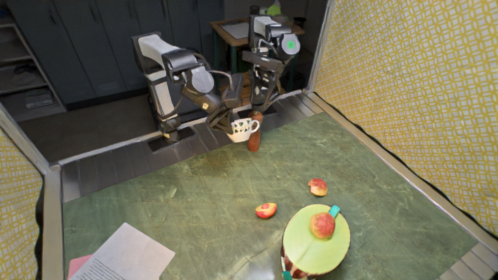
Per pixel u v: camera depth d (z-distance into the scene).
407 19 0.902
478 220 0.903
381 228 0.868
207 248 0.791
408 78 0.968
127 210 0.870
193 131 1.161
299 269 0.646
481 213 0.890
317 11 3.557
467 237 0.861
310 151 1.116
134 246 0.783
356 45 1.119
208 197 0.923
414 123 1.004
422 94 0.934
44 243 0.781
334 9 1.156
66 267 0.733
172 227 0.834
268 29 0.834
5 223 0.675
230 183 0.972
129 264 0.745
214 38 2.020
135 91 2.854
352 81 1.207
